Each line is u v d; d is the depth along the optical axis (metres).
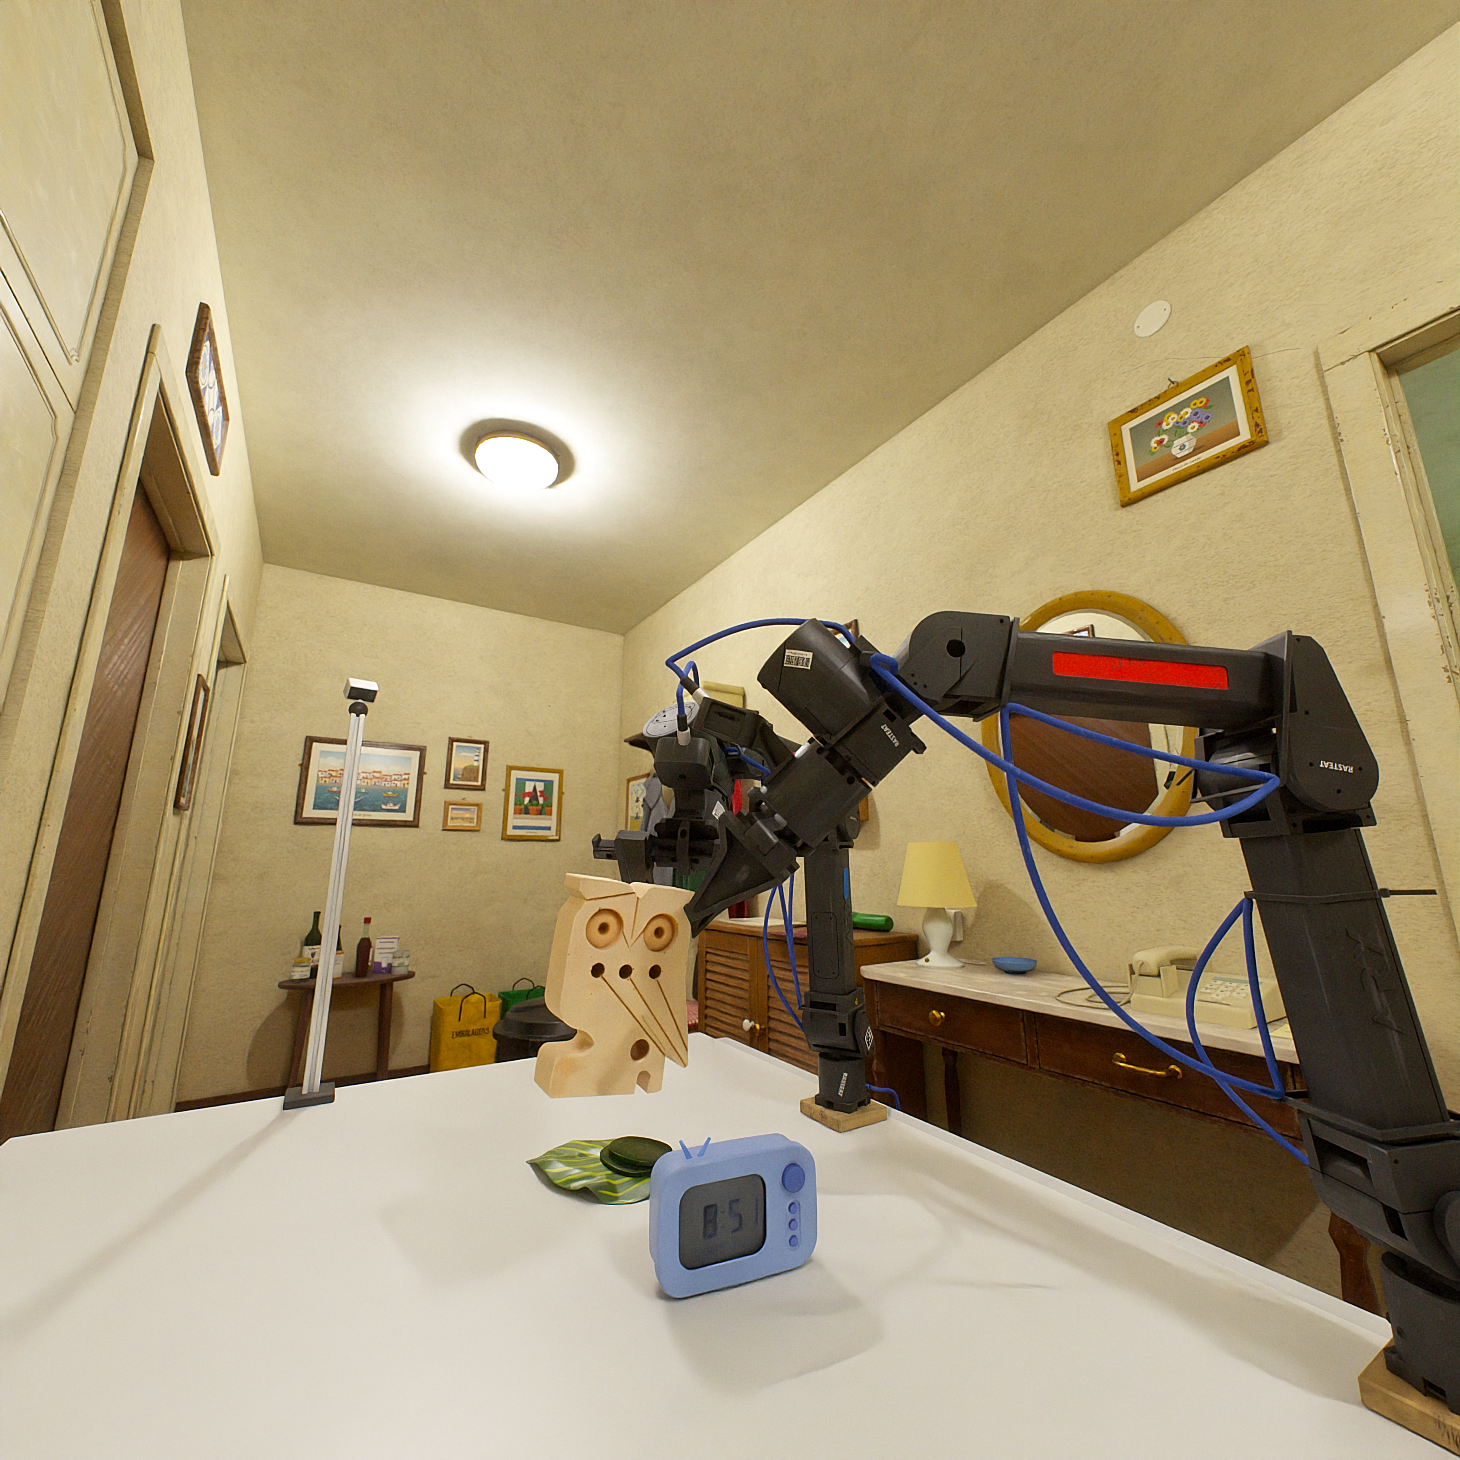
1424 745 1.116
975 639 0.434
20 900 1.009
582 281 1.720
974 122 1.355
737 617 3.130
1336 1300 0.487
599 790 4.063
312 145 1.394
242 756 3.111
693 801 0.582
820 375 2.053
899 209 1.534
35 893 1.028
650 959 0.475
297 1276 0.514
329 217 1.549
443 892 3.476
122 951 1.760
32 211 0.818
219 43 1.221
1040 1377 0.411
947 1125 1.834
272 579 3.314
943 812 1.970
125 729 1.772
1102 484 1.666
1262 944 1.282
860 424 2.282
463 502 2.763
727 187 1.483
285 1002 3.027
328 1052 3.080
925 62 1.253
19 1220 0.597
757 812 0.445
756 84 1.288
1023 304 1.795
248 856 3.053
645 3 1.166
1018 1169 0.698
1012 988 1.419
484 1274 0.516
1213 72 1.270
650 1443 0.365
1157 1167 1.389
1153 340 1.599
